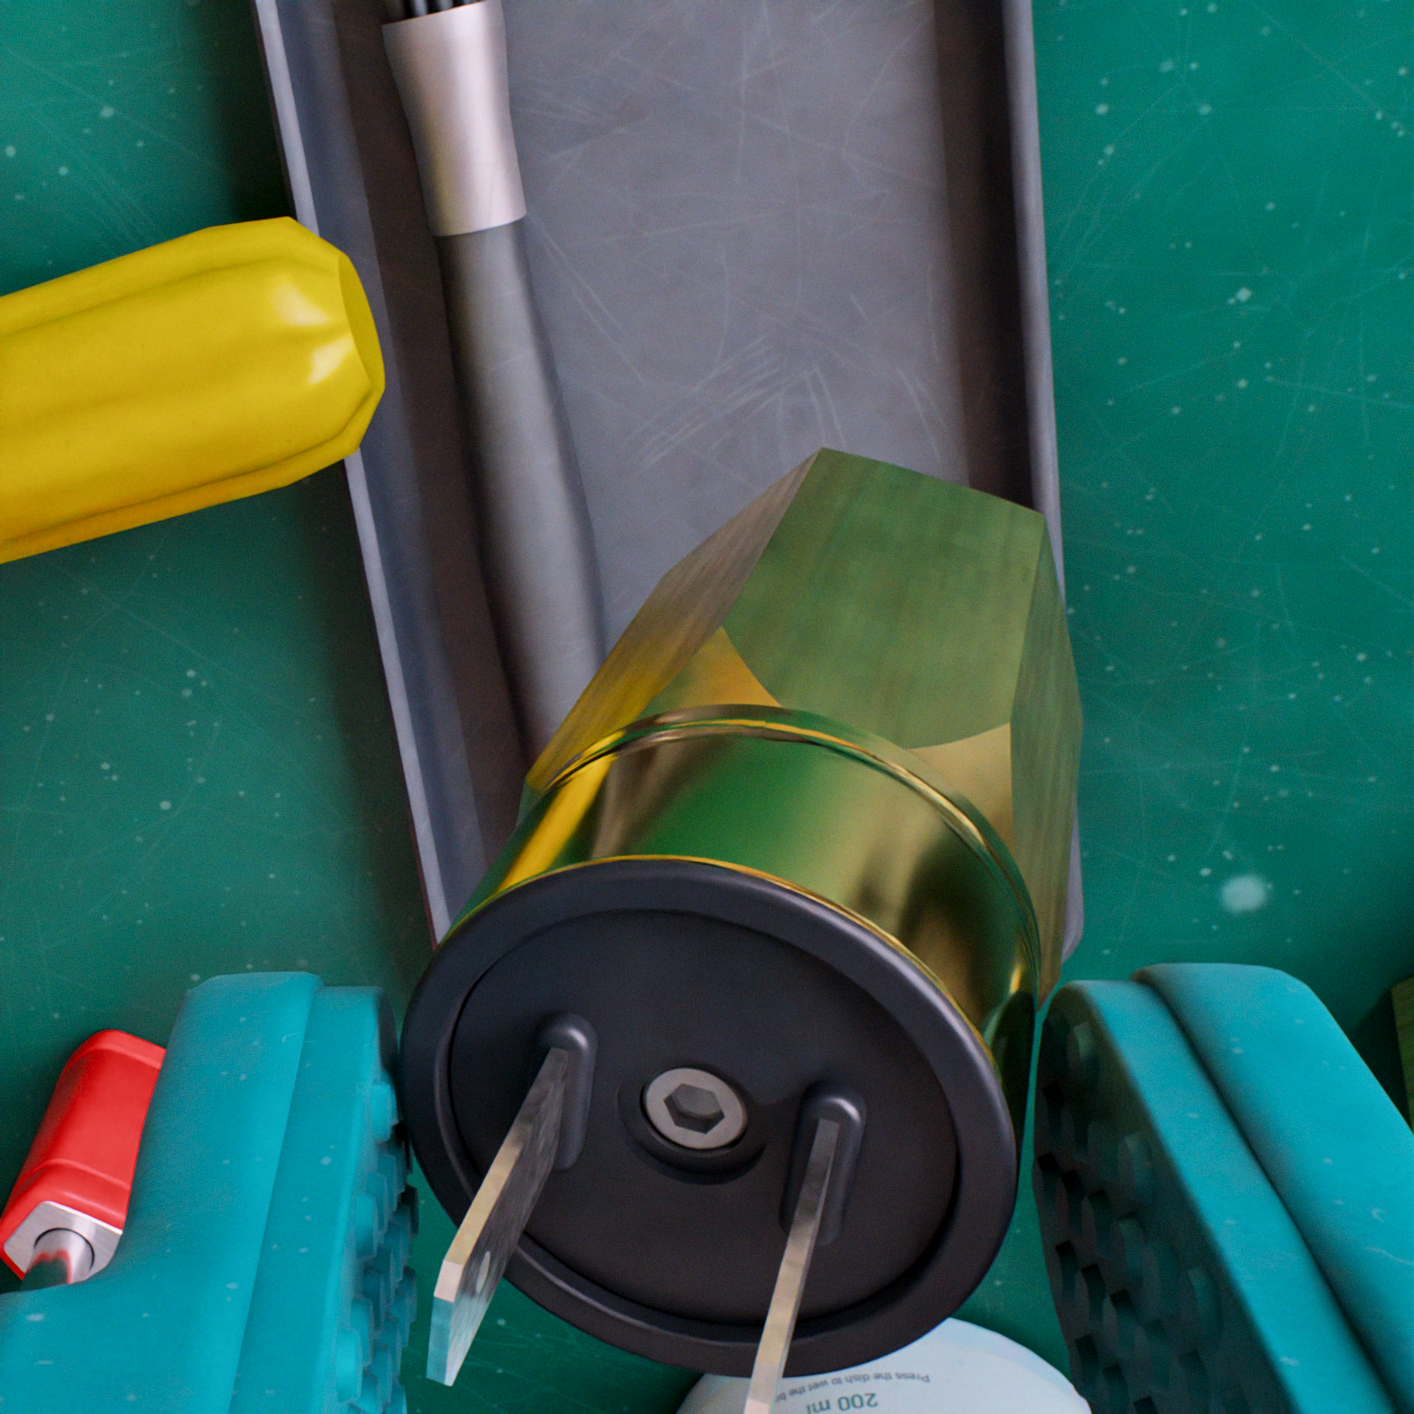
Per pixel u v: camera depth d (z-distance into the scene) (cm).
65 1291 7.4
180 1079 8.8
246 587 26.0
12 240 24.7
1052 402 22.2
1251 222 22.2
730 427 23.8
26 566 26.5
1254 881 25.2
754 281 23.1
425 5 21.4
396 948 27.8
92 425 21.6
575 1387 30.3
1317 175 21.9
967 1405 26.5
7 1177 30.6
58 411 21.5
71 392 21.4
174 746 27.1
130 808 27.6
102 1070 28.0
